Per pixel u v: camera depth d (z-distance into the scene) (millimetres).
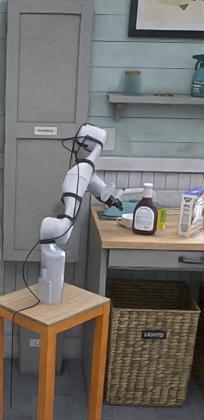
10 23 3359
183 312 3516
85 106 3495
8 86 3467
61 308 2794
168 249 3313
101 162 3769
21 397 3808
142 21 3506
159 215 3450
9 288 4069
